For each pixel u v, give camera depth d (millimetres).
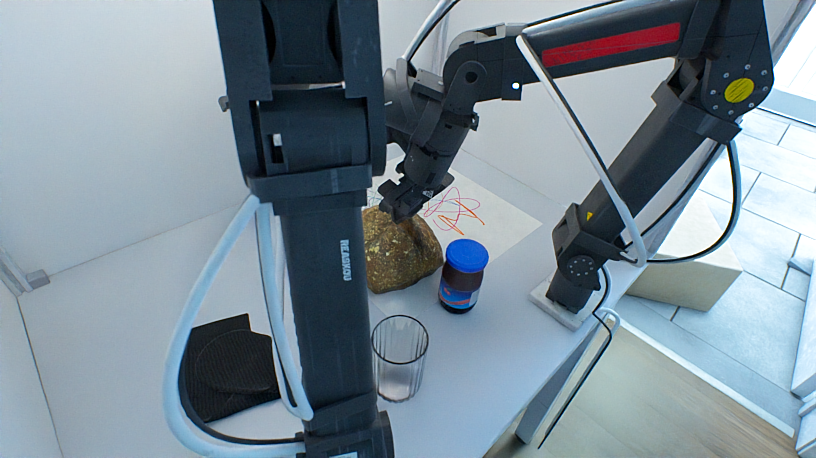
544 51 398
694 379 1473
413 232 639
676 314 1708
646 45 384
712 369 1513
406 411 497
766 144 3106
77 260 623
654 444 1281
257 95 218
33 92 490
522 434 1220
